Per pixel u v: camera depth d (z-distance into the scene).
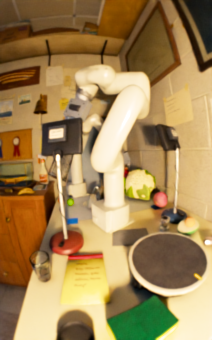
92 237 0.417
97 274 0.253
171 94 0.584
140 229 0.432
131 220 0.498
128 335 0.095
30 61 1.076
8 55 0.932
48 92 1.130
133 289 0.204
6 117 1.066
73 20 1.046
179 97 0.529
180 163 0.573
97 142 0.391
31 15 0.858
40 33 0.856
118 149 0.372
